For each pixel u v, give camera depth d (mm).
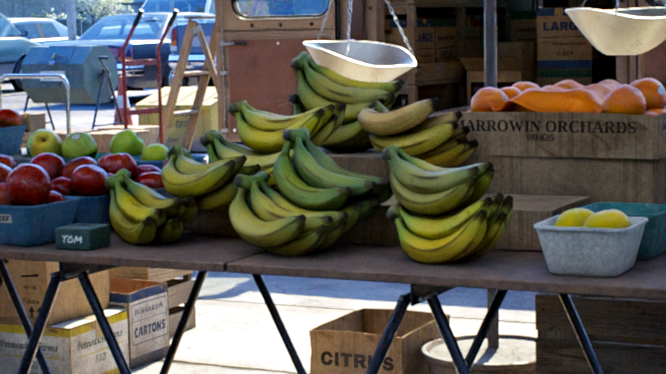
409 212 2384
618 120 2582
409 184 2345
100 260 2487
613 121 2587
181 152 2676
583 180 2630
